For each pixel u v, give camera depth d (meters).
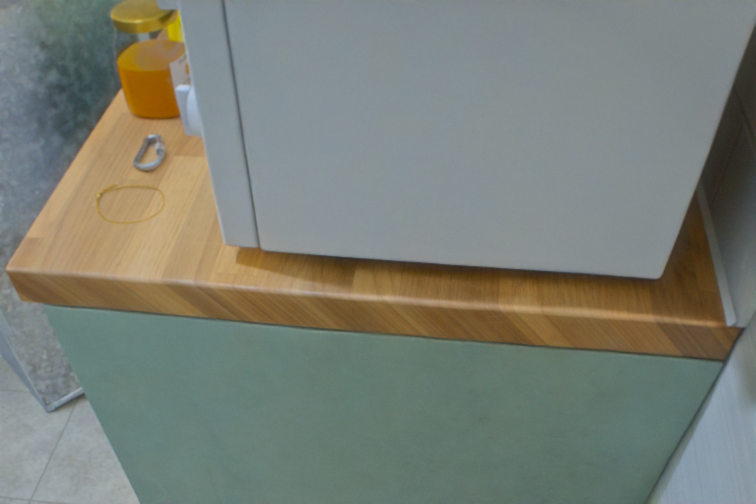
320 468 0.786
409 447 0.733
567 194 0.515
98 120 1.336
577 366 0.610
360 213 0.551
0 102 1.196
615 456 0.701
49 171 1.338
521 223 0.539
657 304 0.568
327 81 0.472
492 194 0.523
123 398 0.732
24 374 1.606
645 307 0.567
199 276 0.598
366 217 0.553
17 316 1.490
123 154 0.702
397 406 0.683
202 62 0.472
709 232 0.615
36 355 1.579
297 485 0.820
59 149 1.323
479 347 0.607
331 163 0.521
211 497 0.869
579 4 0.410
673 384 0.612
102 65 1.271
